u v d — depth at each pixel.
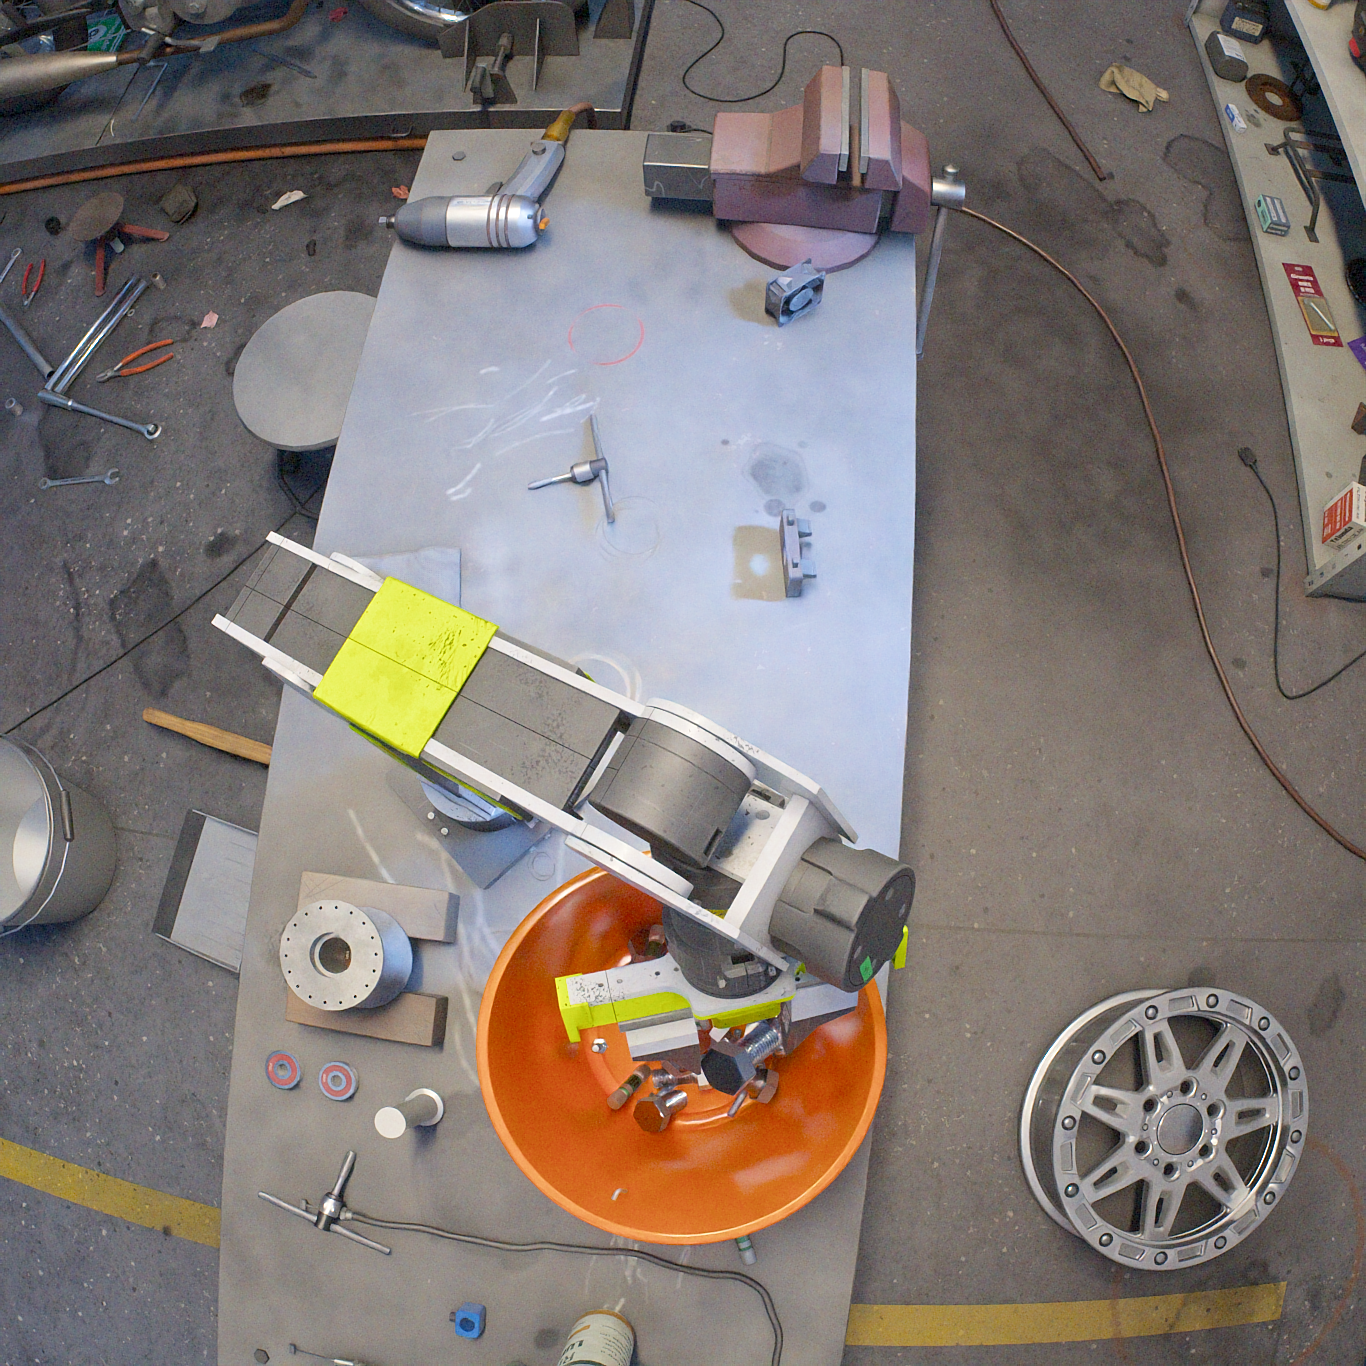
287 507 1.967
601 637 1.011
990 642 1.865
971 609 1.881
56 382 2.059
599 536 1.037
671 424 1.067
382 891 0.909
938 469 1.954
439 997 0.897
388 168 2.189
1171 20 2.325
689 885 0.428
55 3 1.798
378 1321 0.846
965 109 2.205
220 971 1.742
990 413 1.984
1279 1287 1.532
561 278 1.119
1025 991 1.707
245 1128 0.896
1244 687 1.832
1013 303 2.052
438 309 1.114
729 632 1.009
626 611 1.017
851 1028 0.707
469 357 1.095
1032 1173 1.603
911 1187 1.627
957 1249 1.594
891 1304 1.572
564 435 1.067
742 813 0.492
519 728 0.459
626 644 1.008
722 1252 0.863
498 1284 0.857
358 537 1.044
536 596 1.023
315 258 2.126
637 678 0.999
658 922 0.898
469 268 1.127
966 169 2.152
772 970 0.503
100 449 2.022
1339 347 1.973
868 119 0.952
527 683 0.466
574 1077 0.841
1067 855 1.764
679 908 0.423
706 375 1.082
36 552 1.965
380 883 0.911
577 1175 0.675
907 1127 1.655
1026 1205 1.609
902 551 1.027
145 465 2.006
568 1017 0.539
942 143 2.174
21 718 1.872
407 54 2.107
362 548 1.041
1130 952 1.716
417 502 1.052
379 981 0.874
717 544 1.032
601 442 1.064
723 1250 0.863
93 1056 1.700
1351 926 1.707
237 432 2.016
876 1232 1.608
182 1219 1.621
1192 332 2.035
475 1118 0.899
